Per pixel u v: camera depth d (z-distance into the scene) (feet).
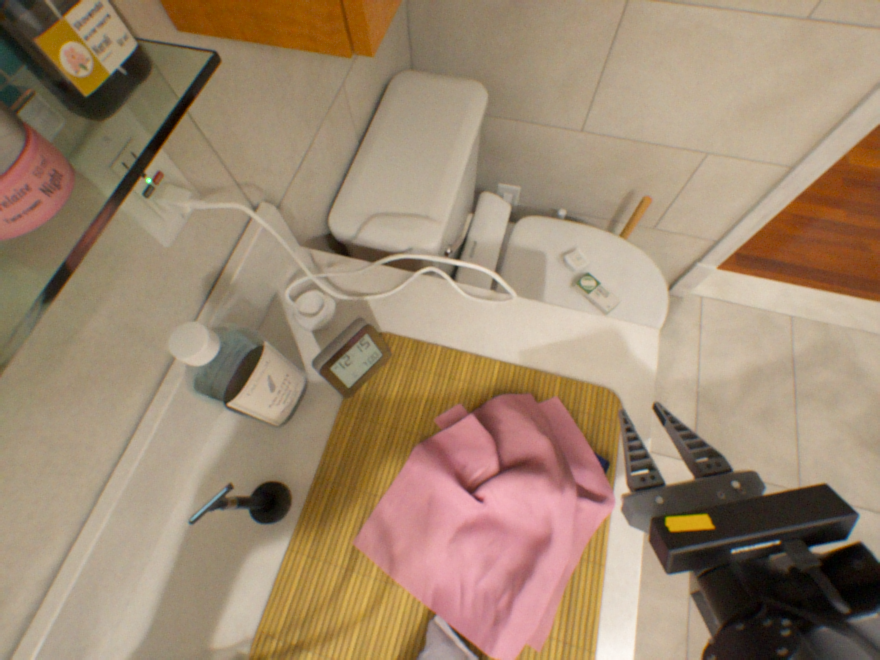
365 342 1.657
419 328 1.896
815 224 5.324
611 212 4.142
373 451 1.678
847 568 0.851
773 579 0.945
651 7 2.511
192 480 1.672
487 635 1.379
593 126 3.338
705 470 1.193
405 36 3.010
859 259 5.105
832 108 2.742
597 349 1.827
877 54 2.418
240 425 1.752
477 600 1.431
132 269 1.288
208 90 1.409
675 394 4.536
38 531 1.193
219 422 1.760
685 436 1.306
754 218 3.675
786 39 2.472
